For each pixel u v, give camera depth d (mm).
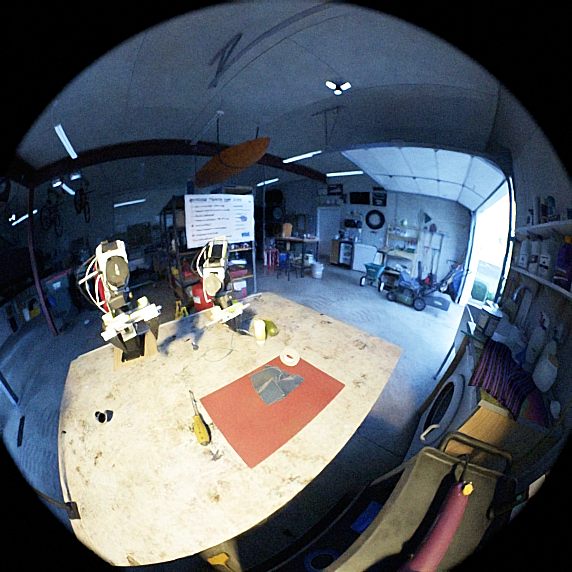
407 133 1643
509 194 549
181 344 771
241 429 424
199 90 915
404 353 1787
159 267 4582
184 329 891
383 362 681
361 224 5206
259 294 1368
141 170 2501
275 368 606
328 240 6543
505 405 203
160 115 1158
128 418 367
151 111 970
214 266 611
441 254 3707
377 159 1942
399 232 4348
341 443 385
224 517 186
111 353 627
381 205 4531
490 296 2915
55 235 1835
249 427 433
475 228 2317
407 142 1190
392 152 1567
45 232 1821
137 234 4838
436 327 2271
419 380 1384
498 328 804
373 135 2106
